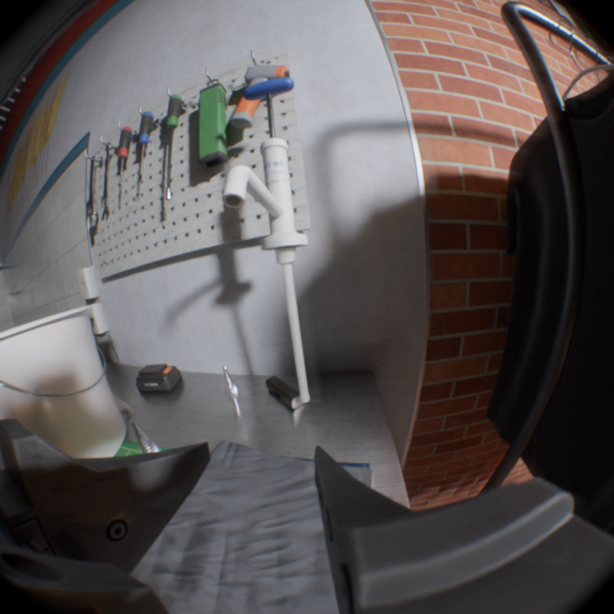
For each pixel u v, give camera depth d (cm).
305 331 46.4
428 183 34.2
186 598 6.0
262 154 24.2
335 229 39.7
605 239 9.9
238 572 9.8
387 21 21.2
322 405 36.6
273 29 25.5
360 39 24.8
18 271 69.2
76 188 44.6
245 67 28.1
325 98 31.7
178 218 40.0
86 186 43.7
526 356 27.9
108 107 34.6
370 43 24.9
